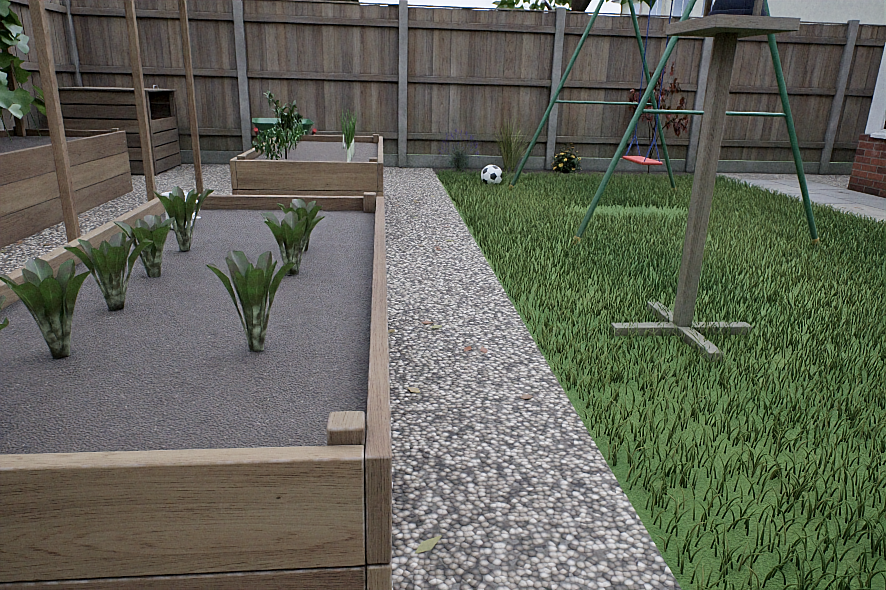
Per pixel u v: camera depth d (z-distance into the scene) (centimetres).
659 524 151.3
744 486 166.9
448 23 730.1
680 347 256.4
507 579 133.0
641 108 399.8
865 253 398.6
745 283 345.5
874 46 789.9
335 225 238.9
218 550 84.2
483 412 200.7
